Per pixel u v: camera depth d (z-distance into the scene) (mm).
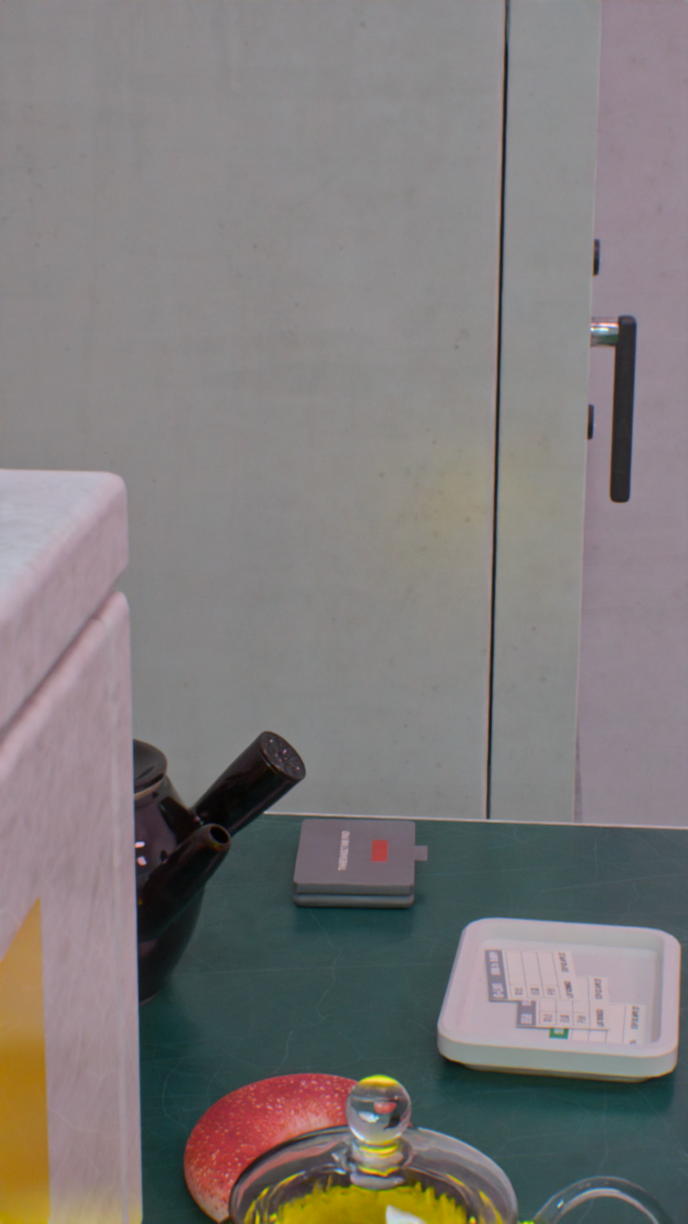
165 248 1179
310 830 1147
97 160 1170
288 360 1189
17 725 354
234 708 1243
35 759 357
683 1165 840
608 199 1787
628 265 1800
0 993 336
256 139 1159
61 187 1175
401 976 1005
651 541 1858
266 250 1174
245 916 1072
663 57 1754
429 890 1105
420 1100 889
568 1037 924
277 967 1014
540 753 1236
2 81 1164
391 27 1138
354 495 1205
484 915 1074
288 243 1172
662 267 1798
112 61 1156
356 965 1017
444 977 1004
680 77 1757
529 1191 820
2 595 340
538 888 1108
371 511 1206
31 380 1205
